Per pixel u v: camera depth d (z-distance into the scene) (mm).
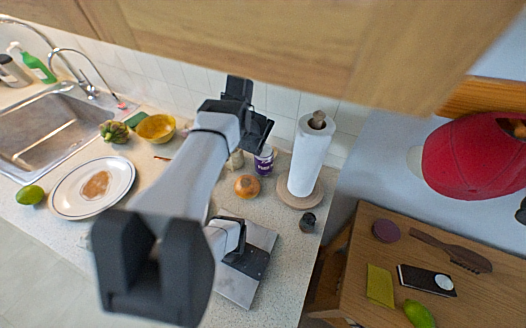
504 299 606
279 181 687
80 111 1131
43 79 1097
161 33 230
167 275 173
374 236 714
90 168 750
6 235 1541
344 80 179
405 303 574
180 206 189
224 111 326
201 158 240
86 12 259
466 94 414
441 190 469
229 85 391
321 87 193
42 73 1079
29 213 660
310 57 177
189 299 177
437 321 575
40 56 1124
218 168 276
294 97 599
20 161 1014
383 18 139
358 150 651
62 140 1098
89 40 835
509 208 579
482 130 389
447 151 426
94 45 844
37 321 1226
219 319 481
